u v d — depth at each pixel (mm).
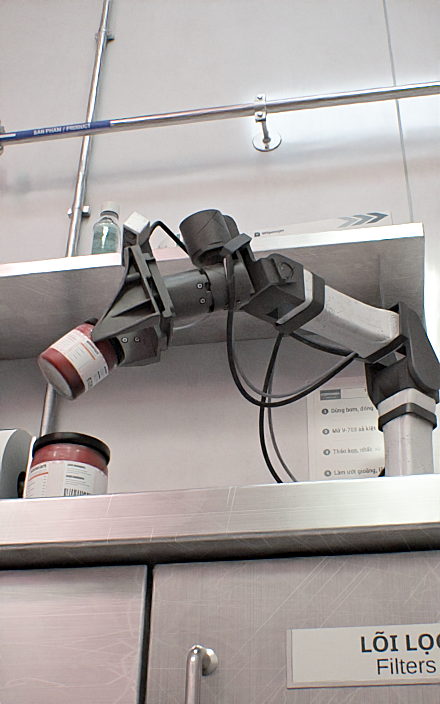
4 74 2166
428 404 1243
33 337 1636
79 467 742
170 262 1454
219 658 619
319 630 617
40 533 659
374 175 1795
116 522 654
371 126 1869
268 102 1808
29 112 2075
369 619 616
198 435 1547
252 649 618
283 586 639
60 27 2229
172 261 1452
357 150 1839
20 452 1139
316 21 2078
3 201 1932
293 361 1595
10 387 1668
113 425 1587
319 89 1954
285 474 1481
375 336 1255
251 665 613
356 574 634
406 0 2066
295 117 1920
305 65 2003
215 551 655
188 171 1887
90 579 666
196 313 1118
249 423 1543
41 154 1991
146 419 1582
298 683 600
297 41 2051
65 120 2039
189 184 1866
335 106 1918
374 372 1314
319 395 1546
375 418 1504
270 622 626
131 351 1122
